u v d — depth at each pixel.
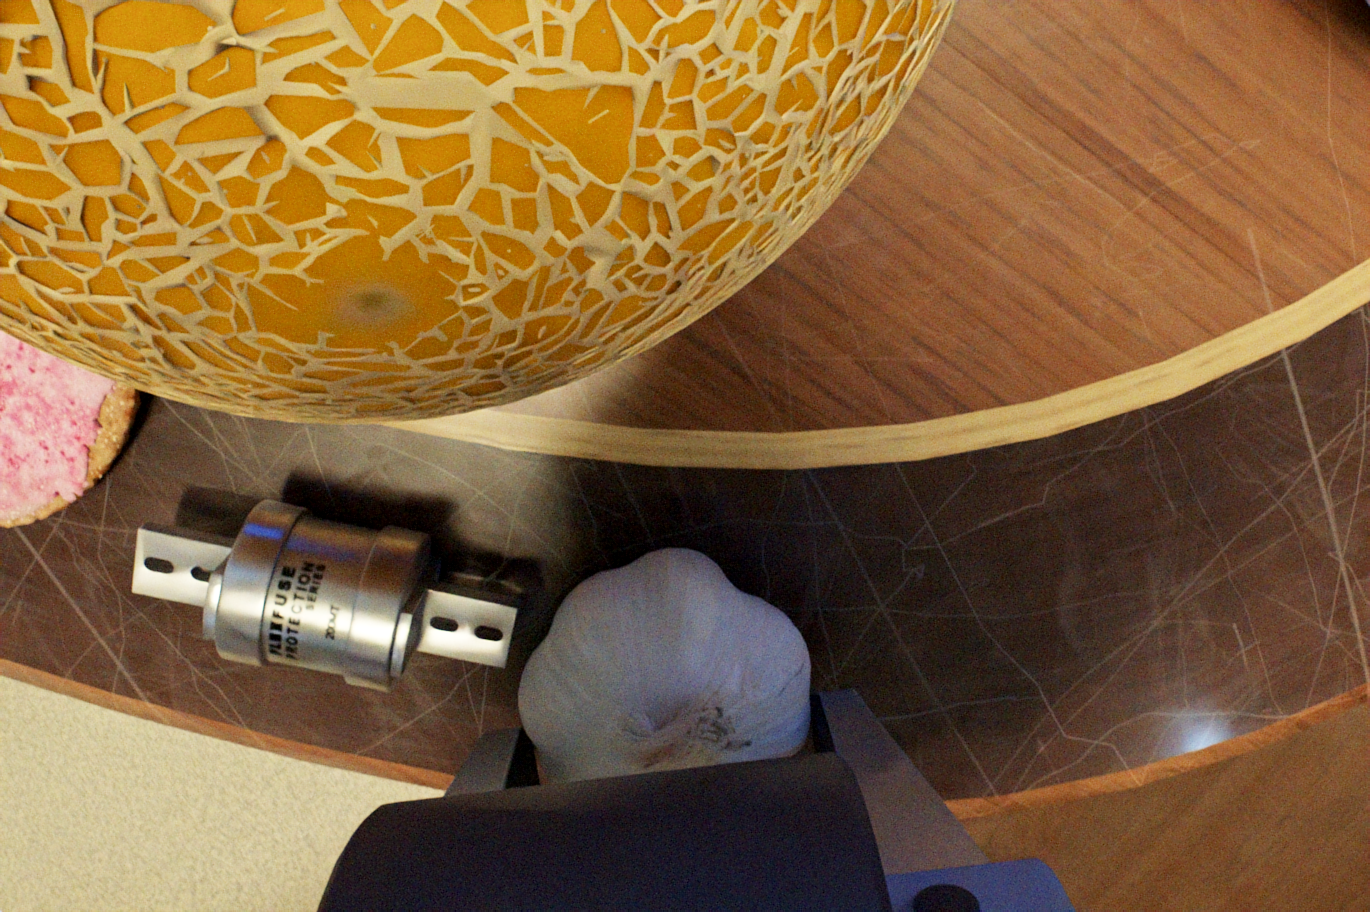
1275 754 1.102
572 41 0.069
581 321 0.092
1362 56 0.192
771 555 0.220
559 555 0.220
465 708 0.230
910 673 0.228
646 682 0.185
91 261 0.077
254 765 0.542
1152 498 0.217
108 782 0.544
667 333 0.107
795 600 0.223
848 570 0.221
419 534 0.205
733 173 0.085
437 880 0.083
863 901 0.078
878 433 0.212
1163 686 0.229
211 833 0.554
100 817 0.550
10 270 0.079
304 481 0.215
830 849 0.082
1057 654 0.227
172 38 0.064
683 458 0.214
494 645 0.207
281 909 0.571
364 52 0.066
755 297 0.204
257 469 0.214
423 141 0.071
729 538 0.219
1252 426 0.212
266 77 0.066
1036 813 1.122
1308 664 0.228
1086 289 0.204
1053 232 0.201
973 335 0.207
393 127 0.069
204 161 0.069
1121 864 1.141
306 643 0.195
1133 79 0.193
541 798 0.093
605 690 0.185
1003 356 0.208
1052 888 0.109
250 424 0.211
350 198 0.073
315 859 0.561
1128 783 0.238
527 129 0.073
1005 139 0.196
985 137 0.196
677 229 0.086
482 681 0.228
